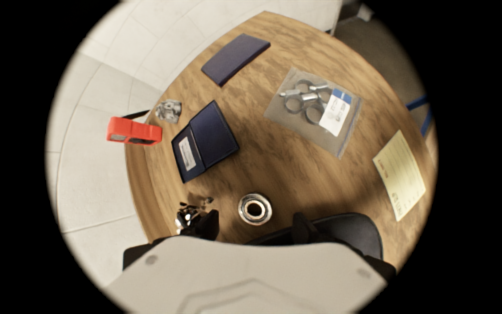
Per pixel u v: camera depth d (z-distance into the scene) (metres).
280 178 0.145
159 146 0.262
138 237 0.173
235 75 0.182
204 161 0.179
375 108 0.091
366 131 0.099
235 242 0.163
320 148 0.126
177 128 0.233
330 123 0.107
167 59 0.455
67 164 0.086
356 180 0.103
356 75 0.100
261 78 0.162
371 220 0.080
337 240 0.092
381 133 0.088
